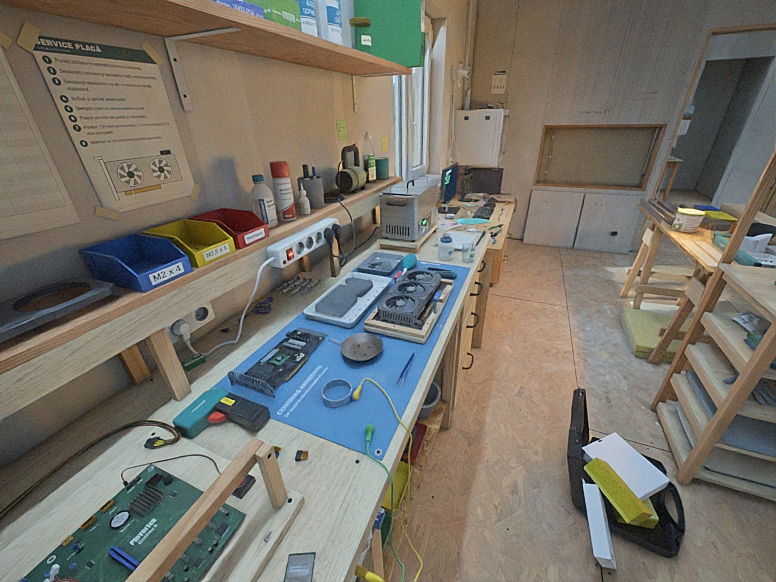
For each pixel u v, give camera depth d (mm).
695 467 1327
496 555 1176
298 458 563
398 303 915
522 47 3273
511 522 1270
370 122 1601
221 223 760
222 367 785
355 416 646
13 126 516
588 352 2158
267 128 1001
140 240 686
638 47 2956
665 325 2244
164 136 727
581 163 3622
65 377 493
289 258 863
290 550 449
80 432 628
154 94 695
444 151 2989
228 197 910
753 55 4649
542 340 2282
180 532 347
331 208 1106
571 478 1220
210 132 829
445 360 1455
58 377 485
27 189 542
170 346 651
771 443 1229
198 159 811
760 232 1654
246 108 918
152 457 559
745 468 1341
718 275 1357
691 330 1485
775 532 1222
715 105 5776
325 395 697
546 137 3642
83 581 403
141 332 585
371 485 527
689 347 1493
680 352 1545
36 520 490
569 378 1951
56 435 623
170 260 676
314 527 474
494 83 3493
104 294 542
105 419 655
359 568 487
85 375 662
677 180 6430
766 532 1222
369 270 1213
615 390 1860
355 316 966
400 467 1264
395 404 671
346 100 1376
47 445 604
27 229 549
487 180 3316
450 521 1277
